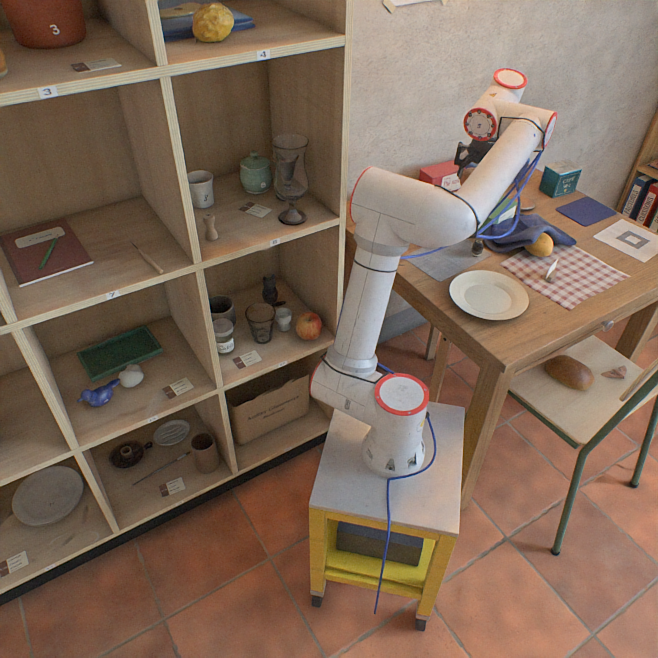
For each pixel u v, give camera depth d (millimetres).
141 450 1801
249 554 1705
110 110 1255
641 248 1637
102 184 1343
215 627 1552
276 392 1762
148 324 1656
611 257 1603
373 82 1599
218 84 1352
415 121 1770
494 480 1909
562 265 1569
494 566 1691
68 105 1204
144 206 1374
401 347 2375
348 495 1252
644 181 2618
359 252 1133
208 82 1336
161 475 1743
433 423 1404
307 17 1167
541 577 1669
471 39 1698
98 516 1639
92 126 1255
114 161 1327
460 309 1424
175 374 1512
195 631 1543
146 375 1508
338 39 1076
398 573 1450
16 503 1642
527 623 1573
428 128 1817
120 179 1360
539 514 1819
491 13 1681
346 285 1940
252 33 1077
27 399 1440
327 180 1339
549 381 1639
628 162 2620
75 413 1409
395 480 1282
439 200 1024
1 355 1464
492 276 1502
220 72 1338
